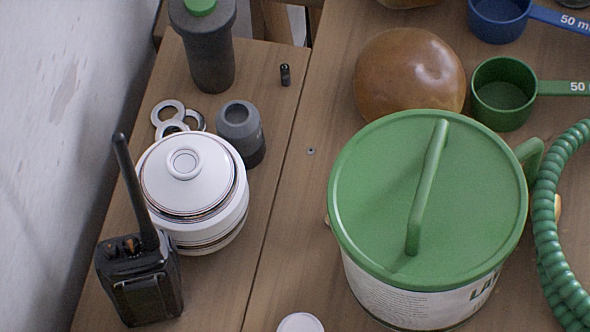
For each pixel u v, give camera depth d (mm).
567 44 1119
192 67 1083
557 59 1112
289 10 1883
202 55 1056
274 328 1008
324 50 1128
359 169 935
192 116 1100
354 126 1090
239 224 1006
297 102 1105
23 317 967
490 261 894
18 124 891
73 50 978
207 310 1018
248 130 1032
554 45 1119
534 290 1013
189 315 1017
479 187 924
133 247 925
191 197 968
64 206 1020
